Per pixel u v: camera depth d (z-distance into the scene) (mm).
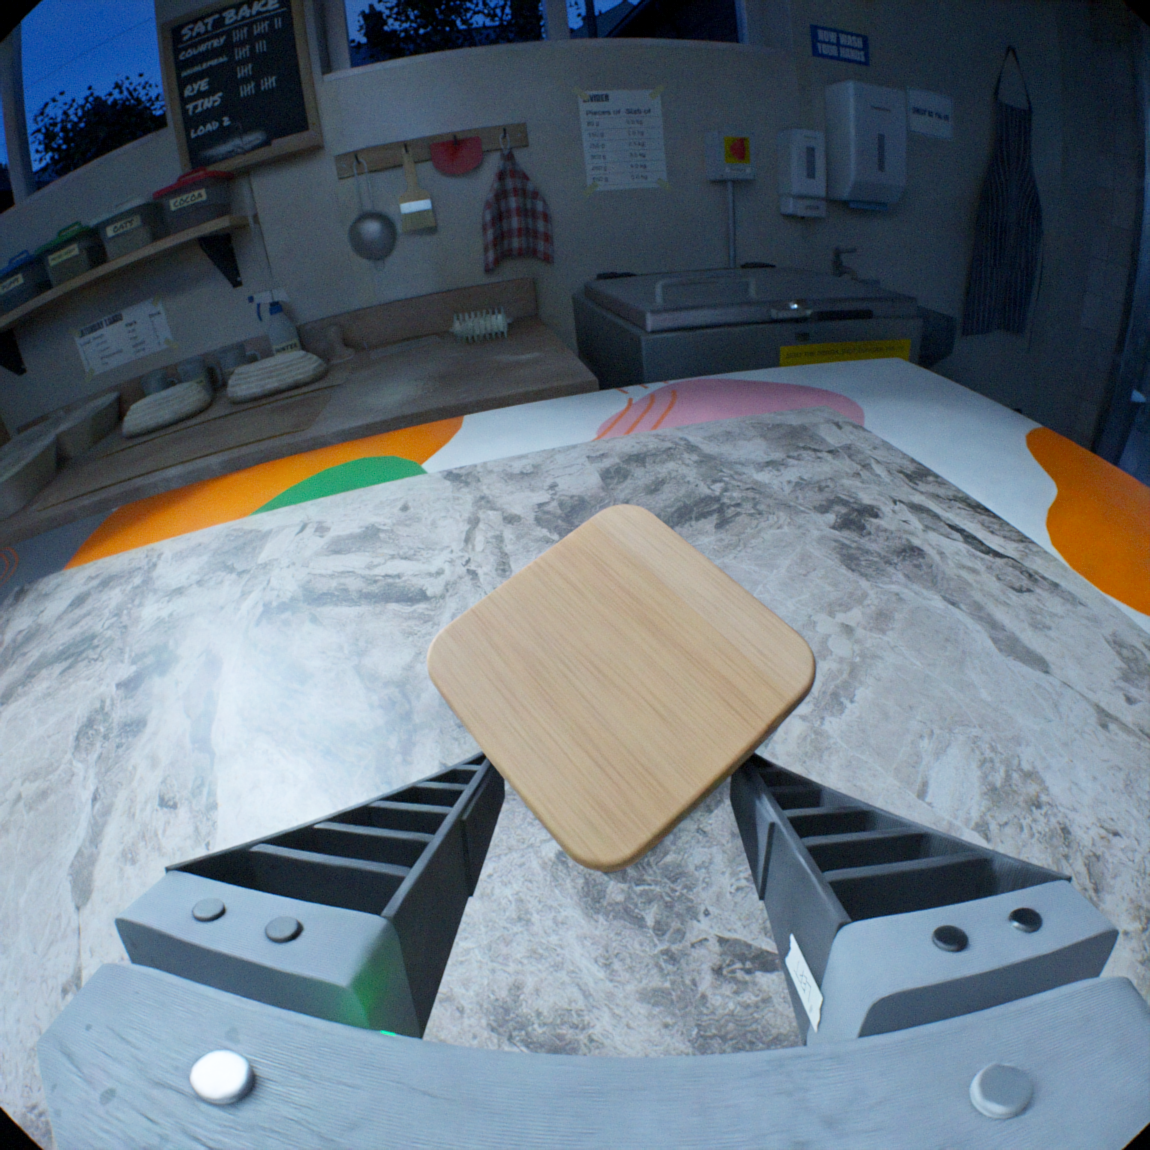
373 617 383
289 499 566
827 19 1023
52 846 228
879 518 421
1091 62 1051
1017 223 1428
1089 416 1815
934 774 237
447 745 288
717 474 504
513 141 1123
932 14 1003
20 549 590
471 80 1028
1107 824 189
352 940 54
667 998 177
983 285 1537
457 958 196
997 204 1365
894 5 992
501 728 107
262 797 264
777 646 109
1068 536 376
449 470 569
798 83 1133
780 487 475
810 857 72
